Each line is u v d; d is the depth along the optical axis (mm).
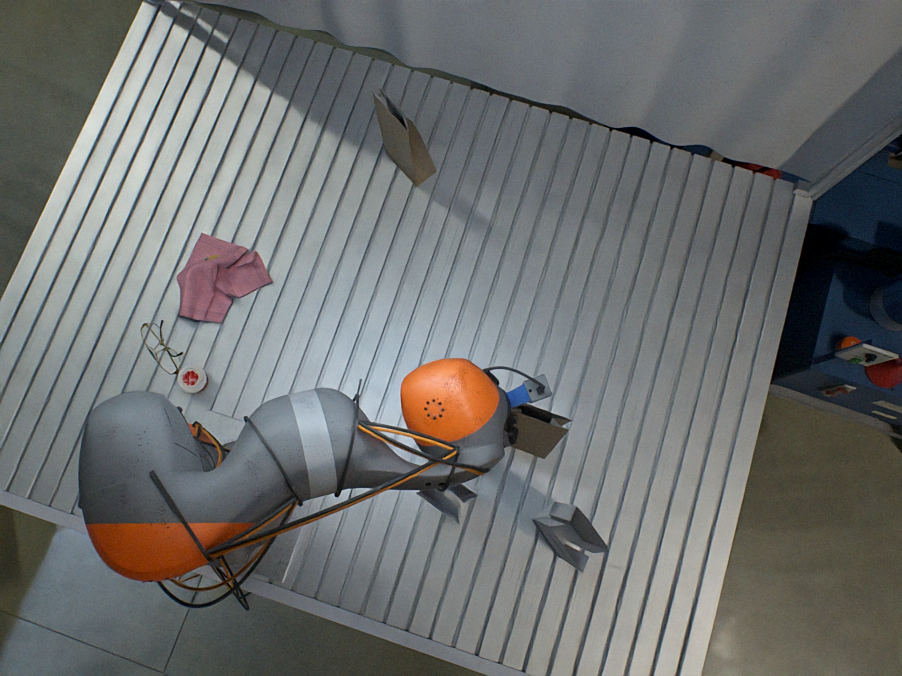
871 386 2123
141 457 782
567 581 1559
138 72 1814
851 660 2370
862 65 1345
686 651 1530
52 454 1613
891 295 2061
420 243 1721
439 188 1751
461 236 1725
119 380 1649
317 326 1689
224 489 807
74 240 1732
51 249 1715
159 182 1752
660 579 1561
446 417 886
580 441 1623
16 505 1592
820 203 2321
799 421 2536
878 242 2294
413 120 1789
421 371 904
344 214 1736
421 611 1545
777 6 1259
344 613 1547
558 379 1665
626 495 1598
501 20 1538
